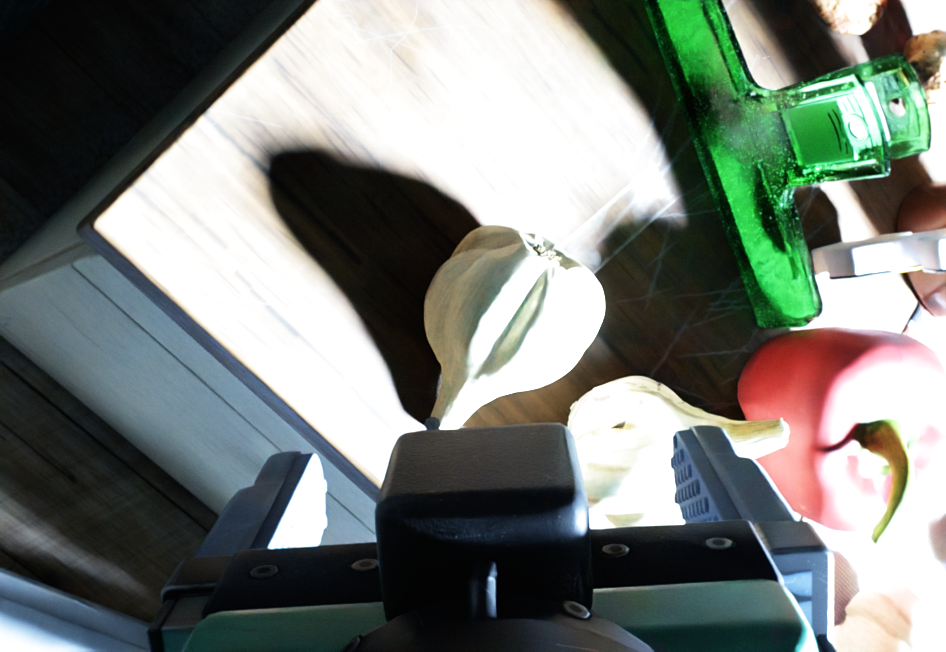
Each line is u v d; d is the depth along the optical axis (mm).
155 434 828
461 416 359
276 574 150
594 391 379
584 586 128
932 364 393
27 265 691
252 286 338
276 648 128
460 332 333
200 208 330
